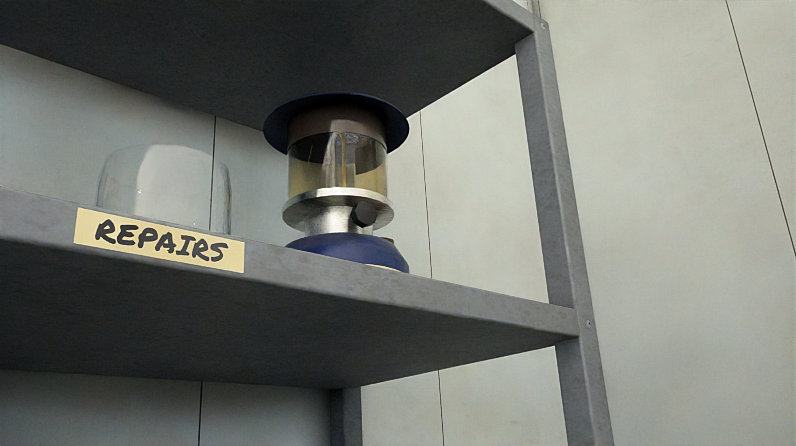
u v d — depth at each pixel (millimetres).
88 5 696
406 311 518
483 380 1154
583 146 1489
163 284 419
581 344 649
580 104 1519
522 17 766
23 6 693
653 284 1302
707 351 1201
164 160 870
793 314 1111
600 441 620
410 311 518
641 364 1287
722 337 1187
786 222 1147
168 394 783
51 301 442
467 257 1224
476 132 1362
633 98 1420
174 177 872
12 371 683
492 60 825
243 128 970
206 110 899
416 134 1231
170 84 838
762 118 1214
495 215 1321
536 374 1258
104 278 402
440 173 1245
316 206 696
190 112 918
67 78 815
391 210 720
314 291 454
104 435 723
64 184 774
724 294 1200
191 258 398
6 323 489
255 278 425
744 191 1211
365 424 959
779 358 1113
